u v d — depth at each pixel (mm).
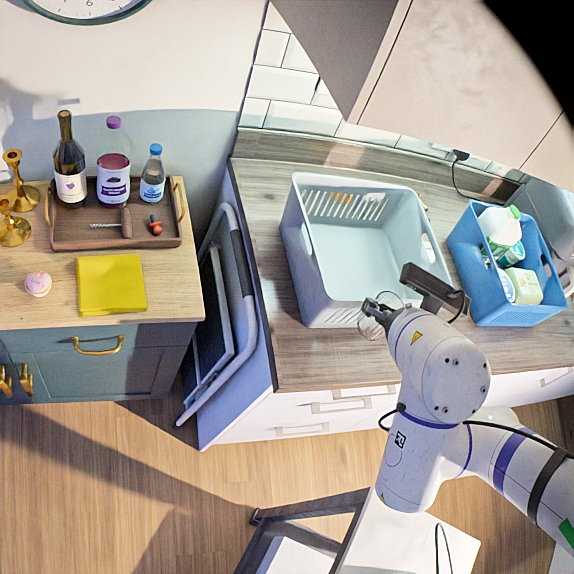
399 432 521
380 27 382
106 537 1695
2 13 715
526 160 510
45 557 1673
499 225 830
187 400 1622
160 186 1108
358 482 1726
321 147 1056
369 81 459
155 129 1057
